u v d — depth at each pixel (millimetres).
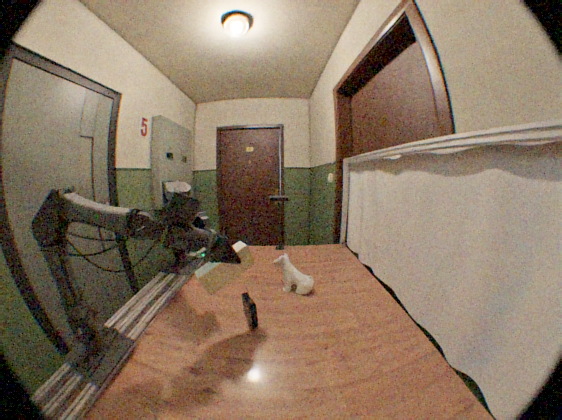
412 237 506
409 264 507
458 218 315
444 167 361
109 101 665
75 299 166
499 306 135
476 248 239
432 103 441
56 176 381
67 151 432
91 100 509
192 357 324
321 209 1858
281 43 1012
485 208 217
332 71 1179
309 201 2408
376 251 760
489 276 181
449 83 268
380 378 247
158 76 1103
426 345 294
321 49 1065
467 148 261
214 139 2178
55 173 372
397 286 578
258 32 866
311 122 2140
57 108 294
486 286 183
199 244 370
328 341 408
